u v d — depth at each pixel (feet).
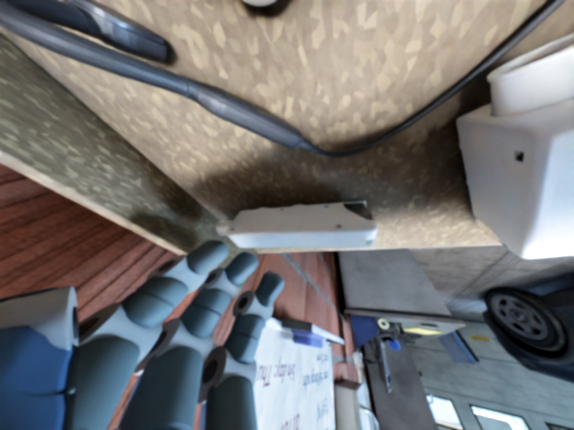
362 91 0.251
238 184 0.449
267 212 0.462
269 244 0.417
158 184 0.432
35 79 0.281
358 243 0.350
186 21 0.221
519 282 5.482
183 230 0.467
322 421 1.253
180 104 0.306
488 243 0.486
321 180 0.396
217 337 0.650
